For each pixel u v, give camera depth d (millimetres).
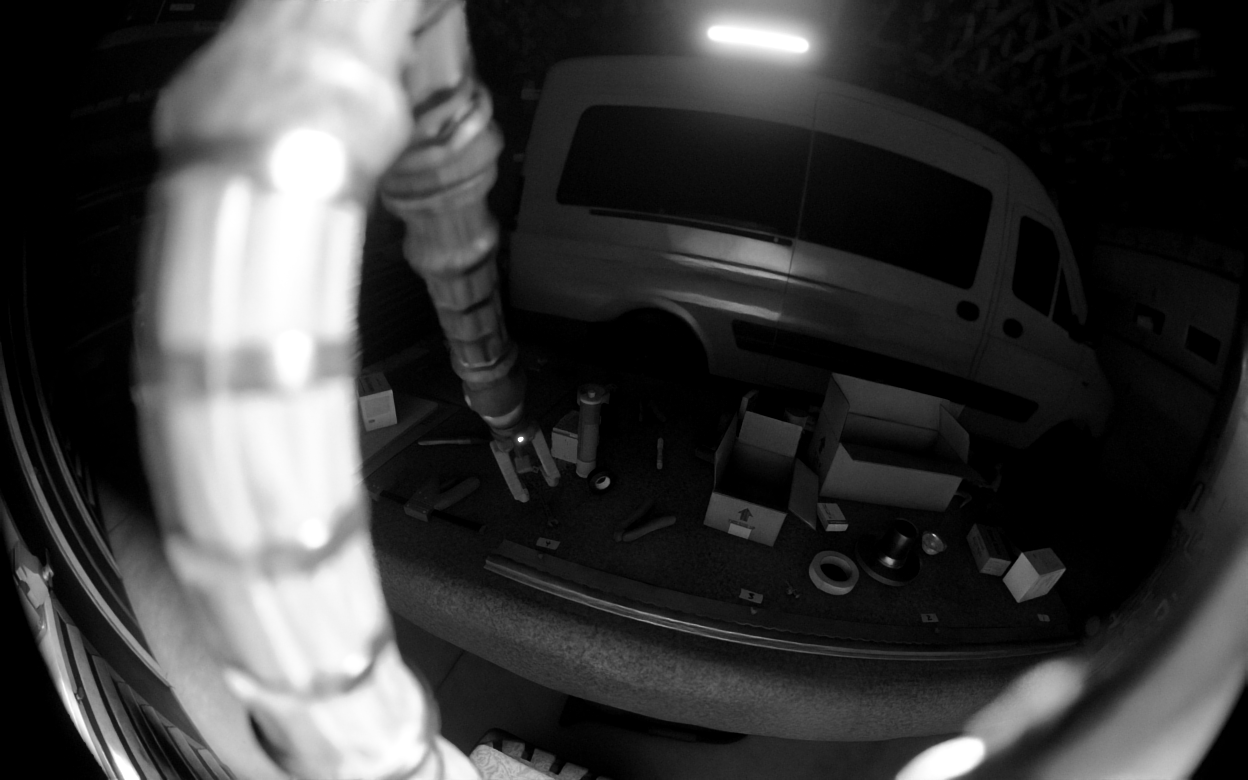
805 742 1003
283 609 83
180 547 60
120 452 1148
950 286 2123
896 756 889
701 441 1246
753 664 581
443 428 1101
